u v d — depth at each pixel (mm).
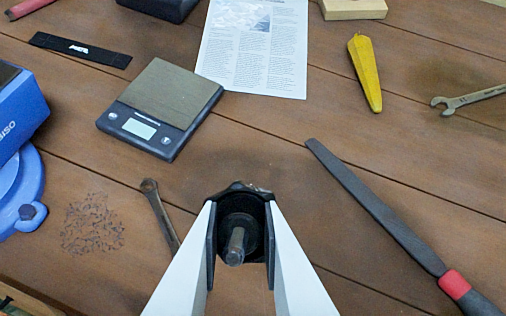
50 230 460
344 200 501
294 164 526
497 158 550
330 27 670
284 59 623
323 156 528
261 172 516
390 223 478
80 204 477
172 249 450
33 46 608
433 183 523
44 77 577
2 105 426
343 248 468
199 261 135
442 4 720
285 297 120
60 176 496
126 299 425
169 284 123
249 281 443
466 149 555
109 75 587
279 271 138
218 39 637
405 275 456
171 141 513
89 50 606
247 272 448
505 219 502
